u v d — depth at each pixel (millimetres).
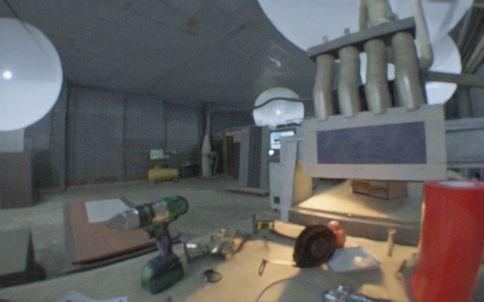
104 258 1188
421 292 303
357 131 939
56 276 1505
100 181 7551
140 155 8886
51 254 1900
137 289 422
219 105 11942
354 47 935
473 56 3305
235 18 4048
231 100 10908
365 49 893
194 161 11088
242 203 4753
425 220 330
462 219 257
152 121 9356
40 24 3137
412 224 750
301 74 7346
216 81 7926
